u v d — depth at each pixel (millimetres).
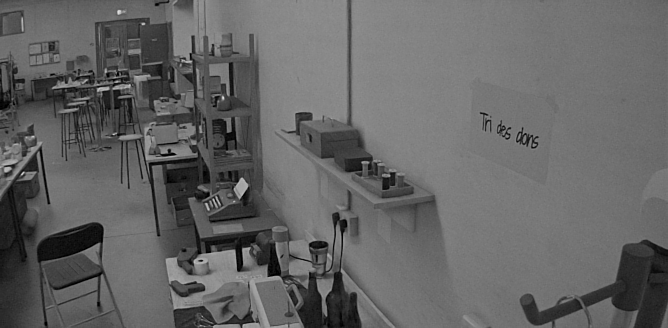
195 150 4553
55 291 3487
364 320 1937
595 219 933
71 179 6332
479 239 1328
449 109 1401
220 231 2937
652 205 448
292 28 2689
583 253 971
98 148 7931
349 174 1732
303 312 1999
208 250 2910
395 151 1737
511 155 1170
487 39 1200
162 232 4688
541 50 1028
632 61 801
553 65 1001
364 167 1655
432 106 1483
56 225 4769
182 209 5245
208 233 2918
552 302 1069
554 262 1058
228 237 2912
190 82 8594
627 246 439
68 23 14970
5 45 14279
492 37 1181
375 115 1853
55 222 4846
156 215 4541
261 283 1645
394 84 1689
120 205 5387
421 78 1522
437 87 1445
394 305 1866
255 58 3591
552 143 1035
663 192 443
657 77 752
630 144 832
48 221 4865
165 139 4899
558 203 1034
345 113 2119
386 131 1785
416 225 1652
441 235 1511
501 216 1230
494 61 1188
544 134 1054
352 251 2211
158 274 3869
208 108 3456
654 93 764
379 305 1996
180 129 5636
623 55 819
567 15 937
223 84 3579
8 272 3707
